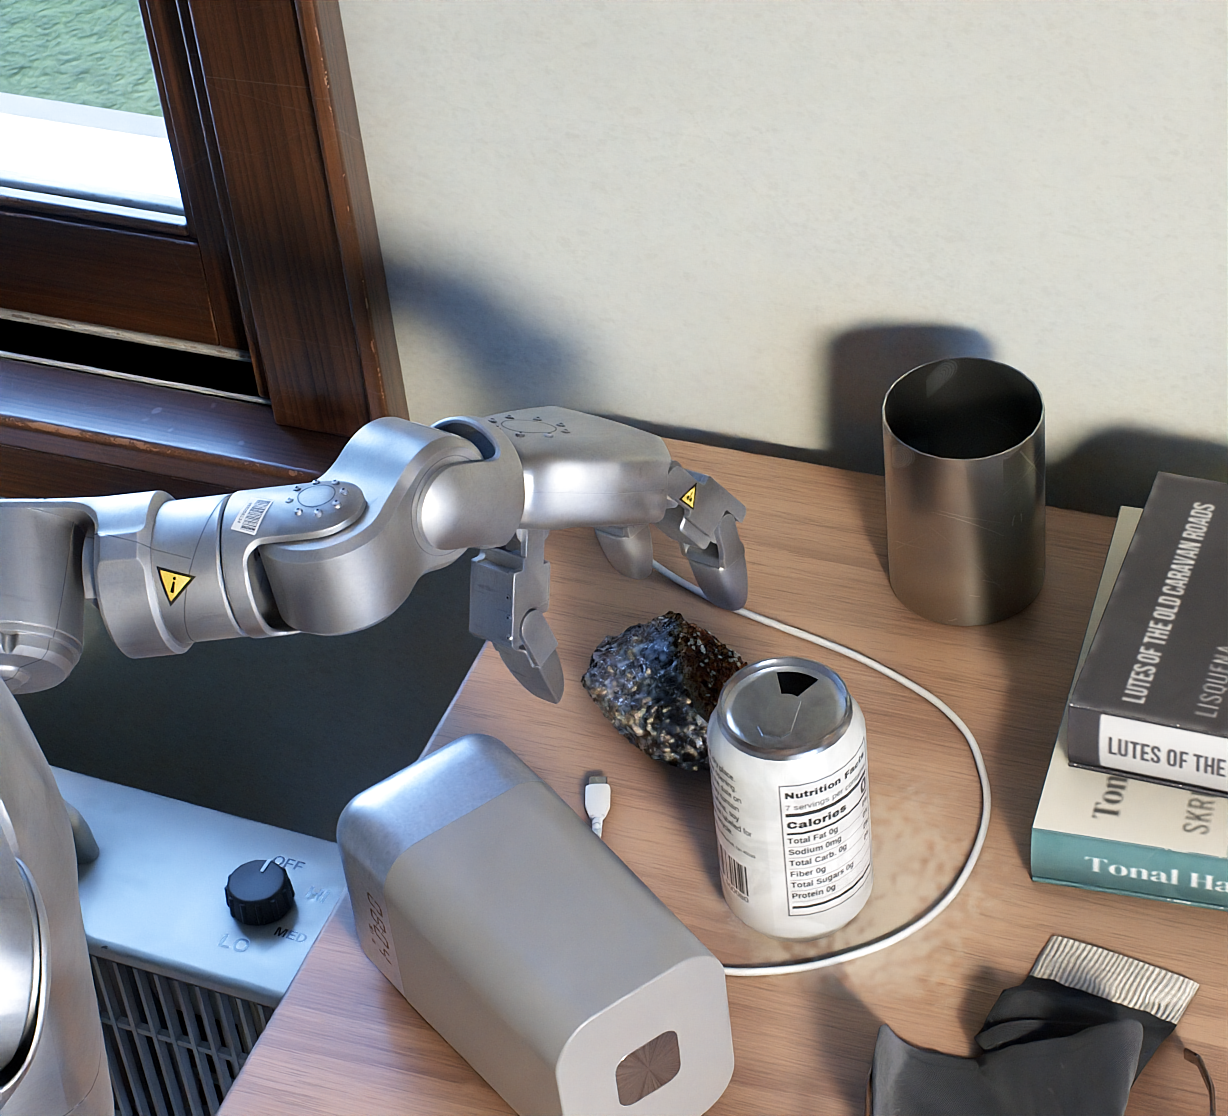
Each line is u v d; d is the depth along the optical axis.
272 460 1.749
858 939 1.402
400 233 1.668
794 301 1.607
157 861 1.765
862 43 1.489
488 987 1.282
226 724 1.993
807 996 1.381
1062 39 1.450
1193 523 1.476
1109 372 1.567
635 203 1.600
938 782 1.468
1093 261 1.526
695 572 1.459
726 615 1.560
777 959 1.397
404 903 1.319
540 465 1.356
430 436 1.319
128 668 1.990
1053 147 1.490
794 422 1.661
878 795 1.465
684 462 1.646
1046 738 1.484
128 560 1.291
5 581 1.293
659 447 1.395
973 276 1.557
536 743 1.505
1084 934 1.395
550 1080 1.266
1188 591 1.443
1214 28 1.418
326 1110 1.354
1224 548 1.462
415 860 1.321
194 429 1.774
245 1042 1.930
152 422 1.781
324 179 1.636
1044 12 1.443
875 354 1.611
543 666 1.410
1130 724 1.392
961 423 1.553
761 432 1.674
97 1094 1.148
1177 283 1.518
